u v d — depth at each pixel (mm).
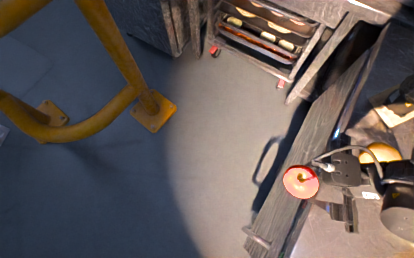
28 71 1671
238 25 1400
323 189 545
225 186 1391
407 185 301
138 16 1270
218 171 1421
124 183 1406
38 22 1815
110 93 1603
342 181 336
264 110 1545
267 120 1522
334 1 758
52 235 1317
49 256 1283
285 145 1466
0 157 1469
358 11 744
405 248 502
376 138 582
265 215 932
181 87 1609
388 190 318
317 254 501
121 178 1416
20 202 1378
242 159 1442
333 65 1324
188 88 1606
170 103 1535
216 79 1625
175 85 1615
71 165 1446
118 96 1151
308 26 1171
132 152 1467
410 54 660
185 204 1362
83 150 1476
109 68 1668
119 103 1144
